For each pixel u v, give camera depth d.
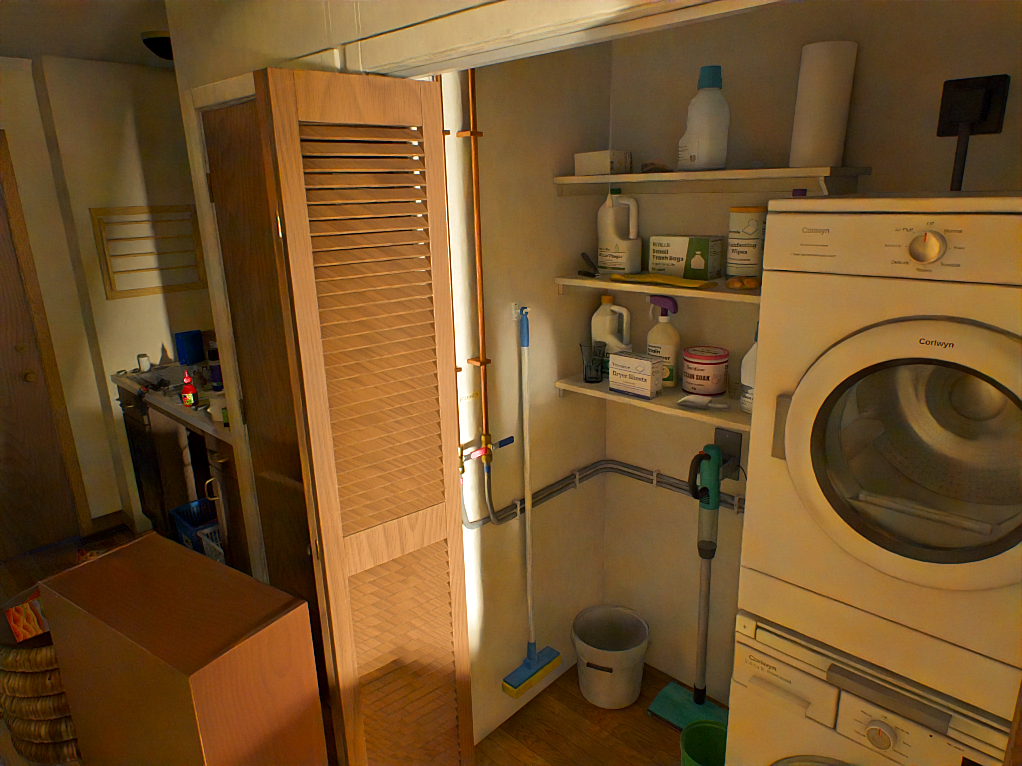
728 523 2.198
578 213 2.135
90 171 3.234
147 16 2.427
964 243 0.999
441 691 1.791
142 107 3.347
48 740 2.137
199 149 2.097
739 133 1.894
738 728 1.486
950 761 1.180
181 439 3.395
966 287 1.013
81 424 3.572
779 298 1.212
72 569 1.646
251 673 1.386
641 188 2.125
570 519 2.400
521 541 2.215
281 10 1.651
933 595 1.143
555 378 2.196
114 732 1.563
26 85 3.158
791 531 1.296
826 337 1.170
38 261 3.310
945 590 1.128
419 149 1.436
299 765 1.535
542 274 2.060
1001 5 1.447
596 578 2.598
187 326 3.688
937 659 1.163
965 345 0.991
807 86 1.610
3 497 3.375
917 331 1.034
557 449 2.271
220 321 2.275
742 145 1.895
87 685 1.585
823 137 1.616
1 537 3.399
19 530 3.450
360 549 1.535
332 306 1.374
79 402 3.547
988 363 0.975
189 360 3.589
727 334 2.053
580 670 2.394
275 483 2.296
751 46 1.820
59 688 2.091
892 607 1.195
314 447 1.411
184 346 3.552
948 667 1.154
